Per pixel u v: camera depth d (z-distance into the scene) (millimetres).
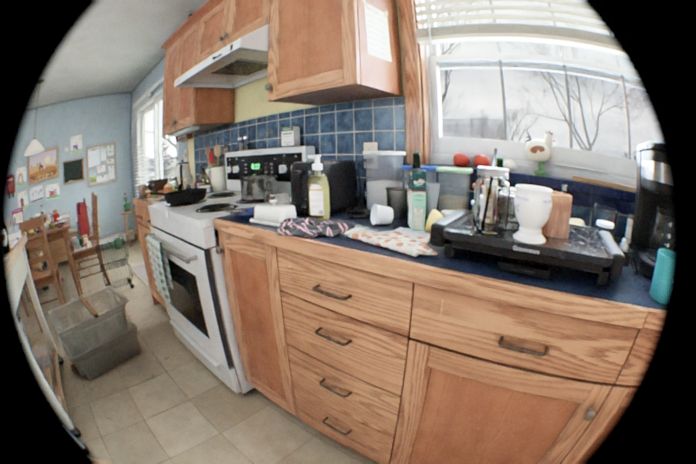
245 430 1147
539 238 544
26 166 2406
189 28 1636
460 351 623
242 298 1173
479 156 1046
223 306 1236
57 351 1207
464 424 652
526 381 523
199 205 1472
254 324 1163
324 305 864
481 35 869
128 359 1511
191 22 1583
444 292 625
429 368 689
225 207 1332
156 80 2901
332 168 1116
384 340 754
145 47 2220
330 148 1486
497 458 592
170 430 1049
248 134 1870
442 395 683
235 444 1052
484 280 549
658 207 413
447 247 666
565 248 503
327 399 969
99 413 982
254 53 1272
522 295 501
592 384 411
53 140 2756
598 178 799
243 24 1271
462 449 666
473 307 587
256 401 1352
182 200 1470
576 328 440
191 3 1633
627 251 447
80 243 2308
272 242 926
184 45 1715
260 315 1115
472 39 917
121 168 3887
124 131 3791
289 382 1094
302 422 1229
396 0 1071
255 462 965
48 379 917
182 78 1451
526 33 756
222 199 1628
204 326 1324
